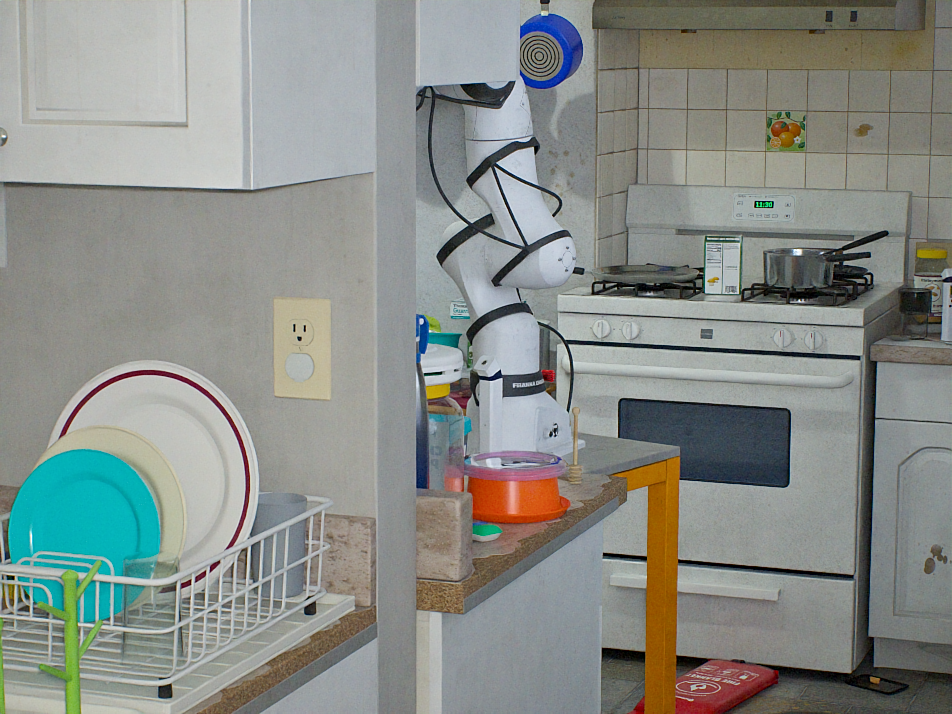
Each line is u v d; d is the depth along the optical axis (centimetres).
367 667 244.7
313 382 244.5
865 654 540.7
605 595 544.4
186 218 247.9
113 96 213.0
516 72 279.4
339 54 228.3
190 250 248.3
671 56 590.5
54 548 229.4
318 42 223.3
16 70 216.2
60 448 231.5
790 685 526.0
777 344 519.6
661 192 586.5
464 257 357.4
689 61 589.0
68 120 215.7
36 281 256.0
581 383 538.5
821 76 576.4
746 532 528.9
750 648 533.0
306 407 245.9
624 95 582.7
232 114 208.6
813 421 519.2
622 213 587.0
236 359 248.2
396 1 241.7
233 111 208.5
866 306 516.6
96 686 213.6
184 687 213.0
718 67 586.4
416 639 259.8
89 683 214.6
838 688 523.7
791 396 520.2
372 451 243.8
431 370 271.8
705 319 528.1
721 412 582.5
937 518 521.4
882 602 529.0
